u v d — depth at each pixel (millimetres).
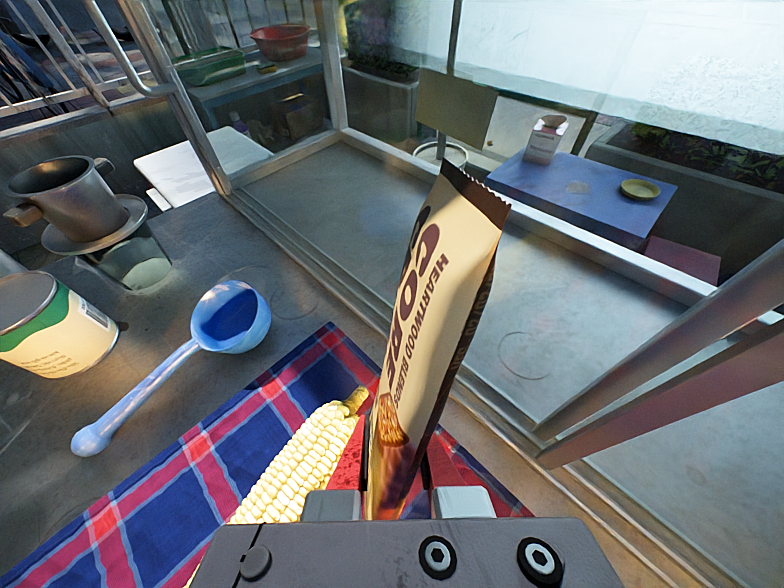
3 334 248
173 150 849
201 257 406
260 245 416
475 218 67
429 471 105
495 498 226
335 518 86
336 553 68
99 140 1721
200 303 302
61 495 243
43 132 1565
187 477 245
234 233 434
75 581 210
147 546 219
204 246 420
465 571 64
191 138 420
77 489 245
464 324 70
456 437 254
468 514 85
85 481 248
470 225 67
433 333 73
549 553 64
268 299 356
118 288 378
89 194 282
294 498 196
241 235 431
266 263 394
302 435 220
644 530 208
